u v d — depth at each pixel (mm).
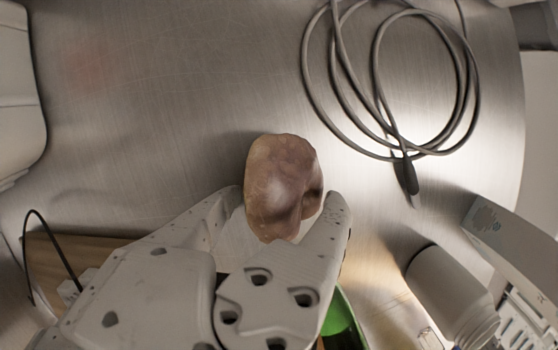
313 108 107
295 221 99
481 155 108
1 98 60
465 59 77
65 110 103
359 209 133
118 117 109
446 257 125
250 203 86
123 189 129
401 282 162
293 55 94
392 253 148
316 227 74
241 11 83
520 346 1013
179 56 94
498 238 95
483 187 119
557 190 388
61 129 109
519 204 715
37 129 95
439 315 108
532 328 913
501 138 98
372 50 87
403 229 139
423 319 189
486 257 133
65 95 98
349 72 93
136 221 139
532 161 552
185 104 107
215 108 108
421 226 137
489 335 81
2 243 146
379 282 161
